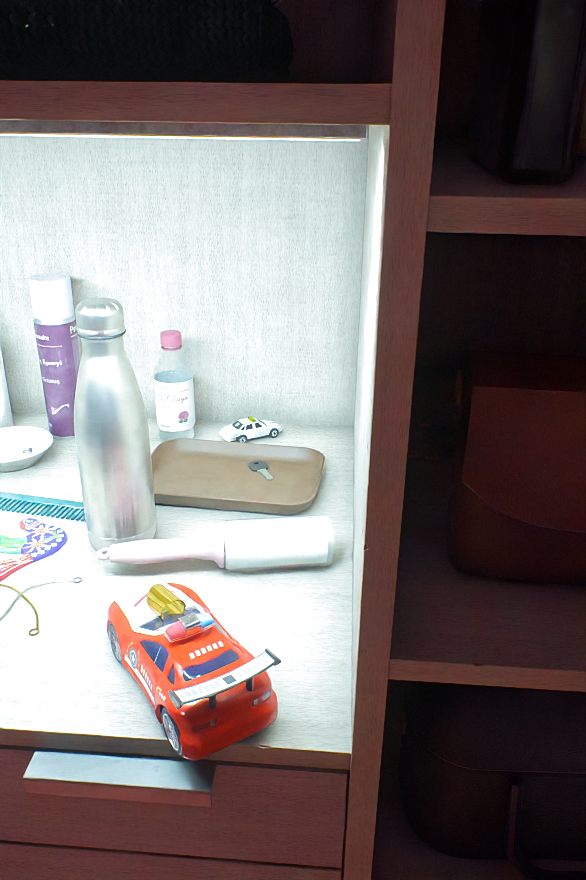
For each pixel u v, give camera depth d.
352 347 1.015
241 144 0.914
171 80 0.434
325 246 0.959
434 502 0.688
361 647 0.491
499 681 0.496
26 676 0.602
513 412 0.506
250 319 1.010
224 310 1.007
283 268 0.976
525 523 0.547
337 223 0.946
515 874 0.693
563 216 0.367
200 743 0.508
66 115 0.365
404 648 0.505
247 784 0.555
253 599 0.697
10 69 0.418
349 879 0.593
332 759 0.540
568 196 0.370
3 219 0.978
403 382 0.409
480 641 0.513
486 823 0.661
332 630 0.658
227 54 0.407
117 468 0.704
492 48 0.477
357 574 0.568
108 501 0.717
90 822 0.588
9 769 0.569
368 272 0.628
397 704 0.885
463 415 0.539
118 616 0.604
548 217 0.367
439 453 0.777
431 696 0.648
